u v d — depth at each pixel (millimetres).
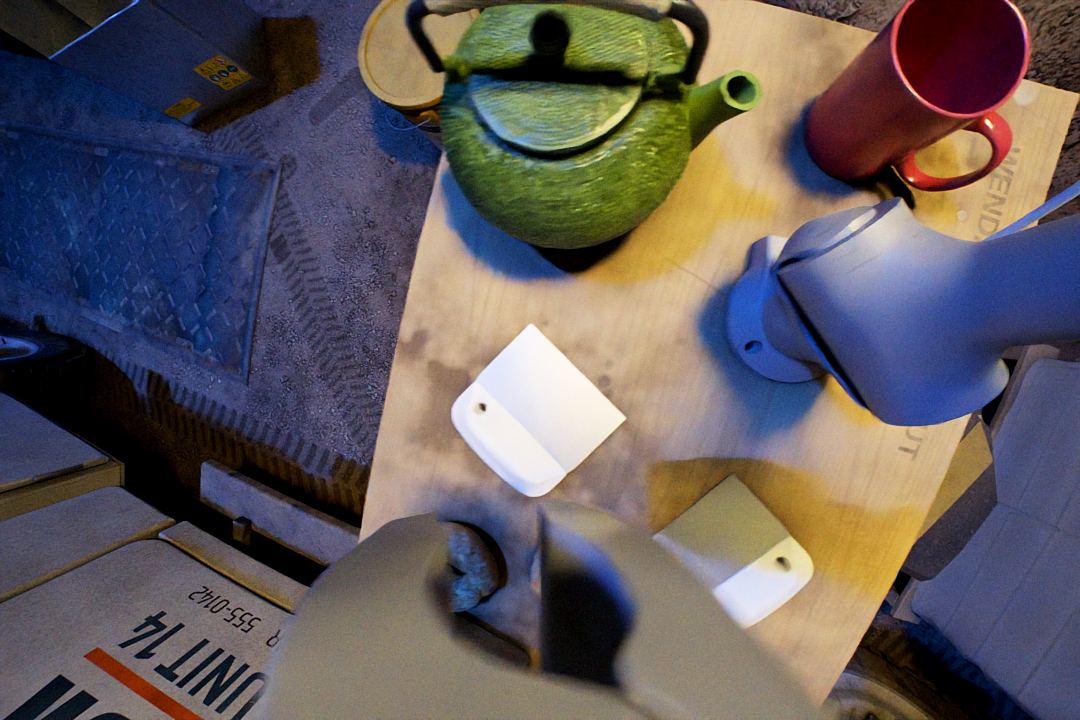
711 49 262
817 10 538
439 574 78
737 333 270
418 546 79
